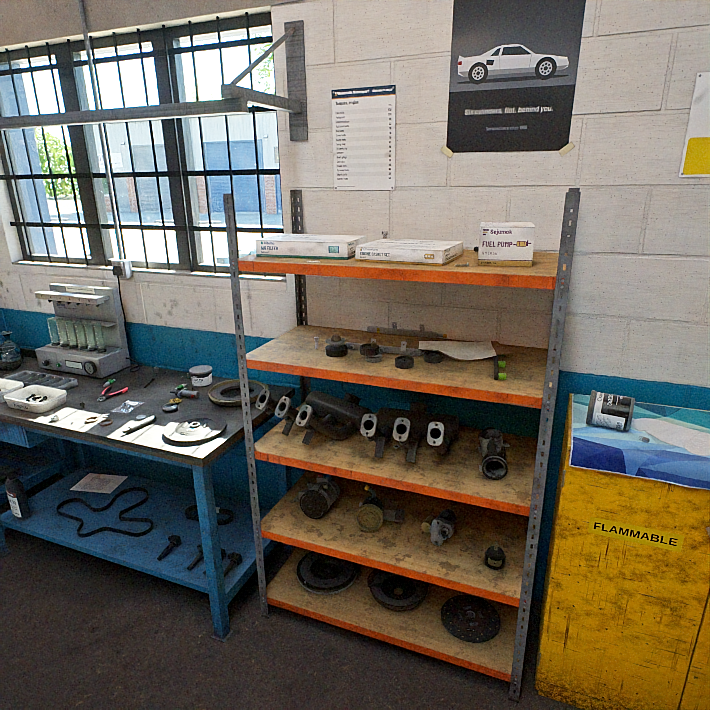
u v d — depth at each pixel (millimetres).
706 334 1790
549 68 1722
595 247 1836
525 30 1714
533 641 2173
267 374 2553
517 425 2149
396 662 2089
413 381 1680
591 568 1710
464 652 1989
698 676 1685
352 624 2123
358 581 2347
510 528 2139
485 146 1867
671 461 1511
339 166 2090
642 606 1683
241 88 1697
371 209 2099
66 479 3039
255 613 2335
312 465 1945
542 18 1687
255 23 2120
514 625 2105
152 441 1990
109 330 2710
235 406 2286
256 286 2421
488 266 1595
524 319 2005
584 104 1718
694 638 1650
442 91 1867
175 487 2943
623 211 1770
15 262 2986
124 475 3071
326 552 2054
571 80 1709
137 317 2762
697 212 1693
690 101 1612
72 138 2651
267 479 2767
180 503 2797
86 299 2568
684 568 1593
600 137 1730
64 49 2505
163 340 2743
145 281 2668
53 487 2961
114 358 2675
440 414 2087
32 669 2083
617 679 1801
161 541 2505
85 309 2729
